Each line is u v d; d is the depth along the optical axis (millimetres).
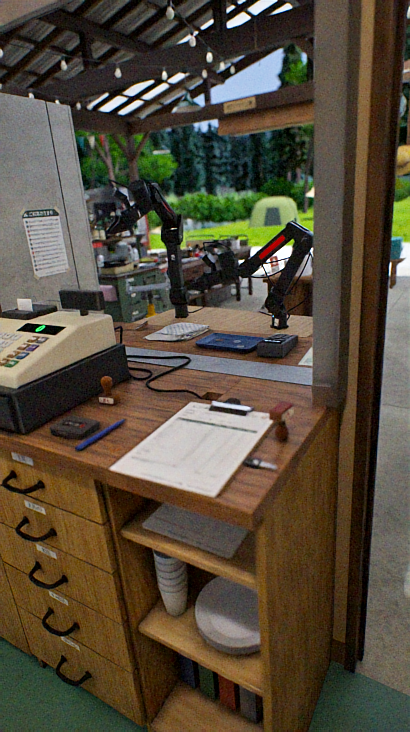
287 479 770
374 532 1829
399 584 1578
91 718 1240
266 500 692
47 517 1003
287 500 784
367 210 856
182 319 2023
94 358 1082
